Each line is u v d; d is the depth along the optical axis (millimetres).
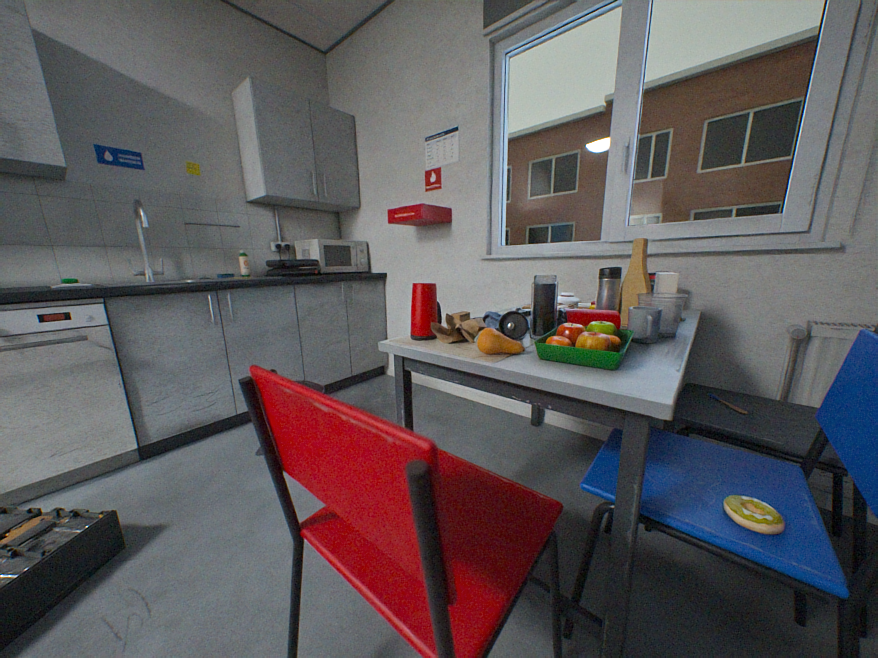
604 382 635
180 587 1032
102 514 1155
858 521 838
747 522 634
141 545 1192
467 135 2010
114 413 1555
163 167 2038
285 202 2476
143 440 1663
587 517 1263
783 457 917
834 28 1104
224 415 1933
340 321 2463
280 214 2596
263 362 2066
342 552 609
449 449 1738
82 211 1802
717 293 1383
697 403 1183
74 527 1106
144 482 1540
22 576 918
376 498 411
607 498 745
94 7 1758
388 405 2292
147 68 1935
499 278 2039
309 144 2373
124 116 1886
